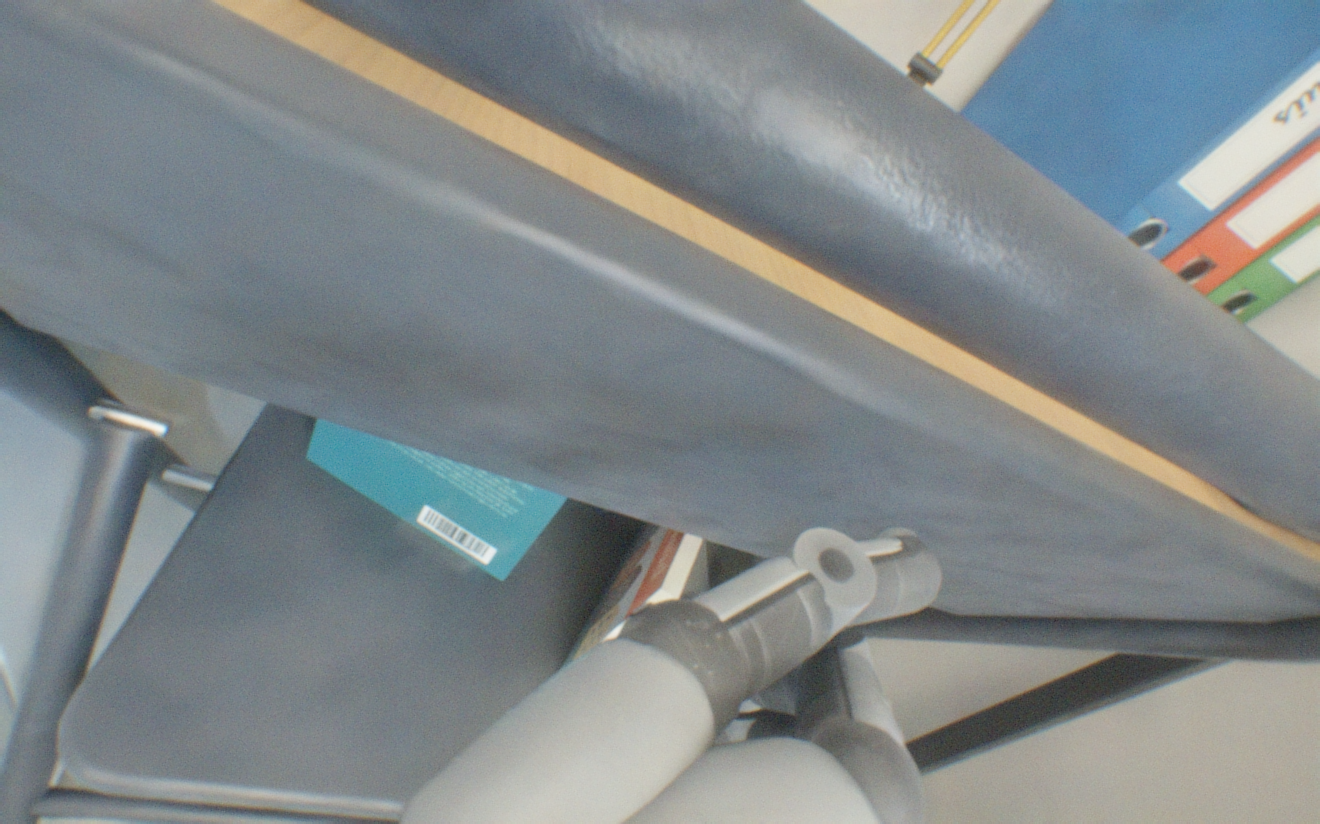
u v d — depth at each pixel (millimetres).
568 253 92
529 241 90
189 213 99
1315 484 89
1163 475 273
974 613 290
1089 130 558
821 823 59
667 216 182
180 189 93
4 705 360
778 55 50
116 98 77
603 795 57
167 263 117
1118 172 519
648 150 55
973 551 192
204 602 297
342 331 130
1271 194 498
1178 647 230
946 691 749
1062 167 571
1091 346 69
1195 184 486
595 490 211
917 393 117
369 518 368
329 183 85
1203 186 488
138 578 526
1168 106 500
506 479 333
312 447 365
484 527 361
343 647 315
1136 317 69
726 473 167
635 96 50
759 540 233
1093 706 554
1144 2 552
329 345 139
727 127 52
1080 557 176
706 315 100
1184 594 191
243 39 77
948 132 58
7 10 69
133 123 81
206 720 269
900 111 56
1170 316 71
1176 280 72
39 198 104
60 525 338
